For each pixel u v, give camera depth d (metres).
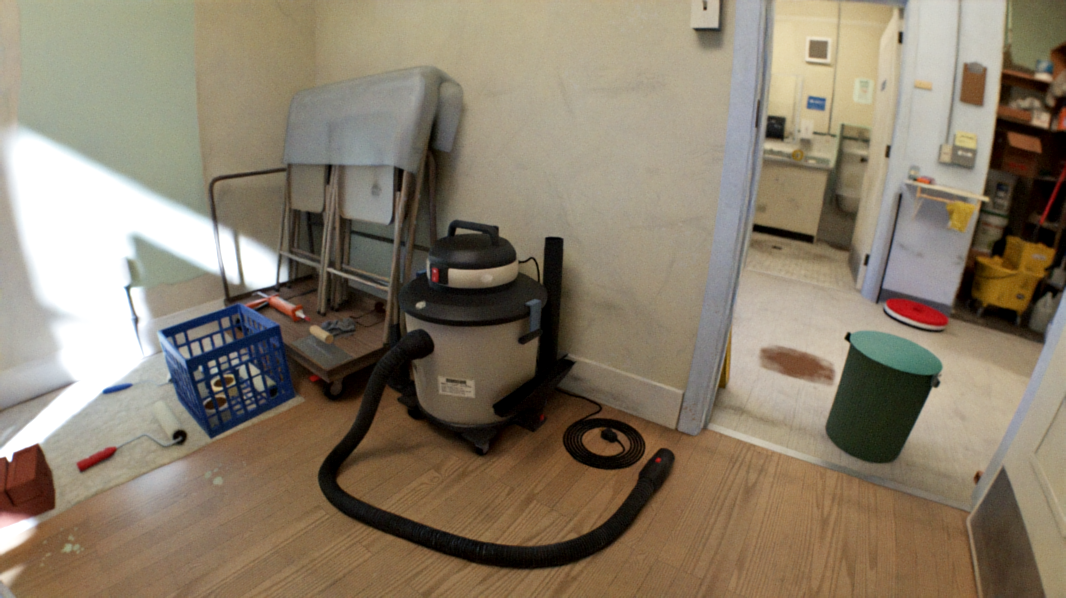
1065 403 0.593
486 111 1.456
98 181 1.288
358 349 1.513
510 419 1.264
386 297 2.067
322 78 1.949
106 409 1.212
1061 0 2.104
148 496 0.914
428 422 1.369
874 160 2.856
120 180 1.363
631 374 1.424
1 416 1.036
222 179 1.672
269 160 1.917
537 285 1.277
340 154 1.603
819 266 3.467
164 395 1.347
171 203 1.571
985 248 2.978
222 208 1.784
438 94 1.555
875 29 3.629
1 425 0.995
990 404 1.430
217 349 1.154
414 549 0.913
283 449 1.181
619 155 1.239
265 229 1.995
